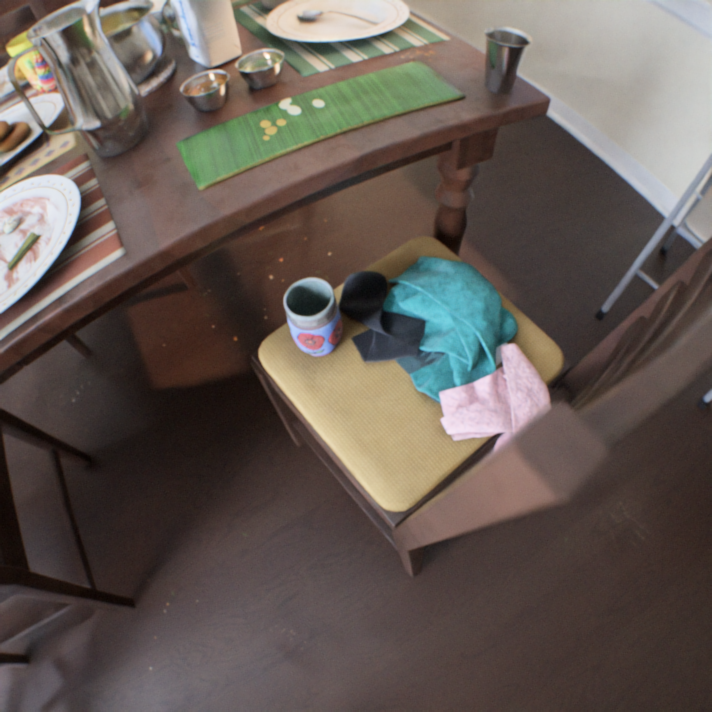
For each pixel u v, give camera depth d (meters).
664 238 1.442
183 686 0.988
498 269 1.377
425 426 0.700
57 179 0.493
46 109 0.572
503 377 0.719
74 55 0.387
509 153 1.582
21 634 0.842
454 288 0.720
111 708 0.962
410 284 0.737
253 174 0.504
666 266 1.396
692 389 1.236
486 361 0.721
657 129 1.308
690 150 1.245
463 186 0.751
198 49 0.583
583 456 0.161
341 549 1.102
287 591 1.068
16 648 1.001
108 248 0.470
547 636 1.023
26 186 0.496
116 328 1.331
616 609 1.037
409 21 0.655
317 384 0.726
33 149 0.564
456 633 1.032
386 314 0.750
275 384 0.765
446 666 1.006
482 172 1.538
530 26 1.462
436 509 0.332
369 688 0.992
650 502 1.125
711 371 1.257
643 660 0.991
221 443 1.195
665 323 0.357
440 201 0.796
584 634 1.020
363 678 1.000
